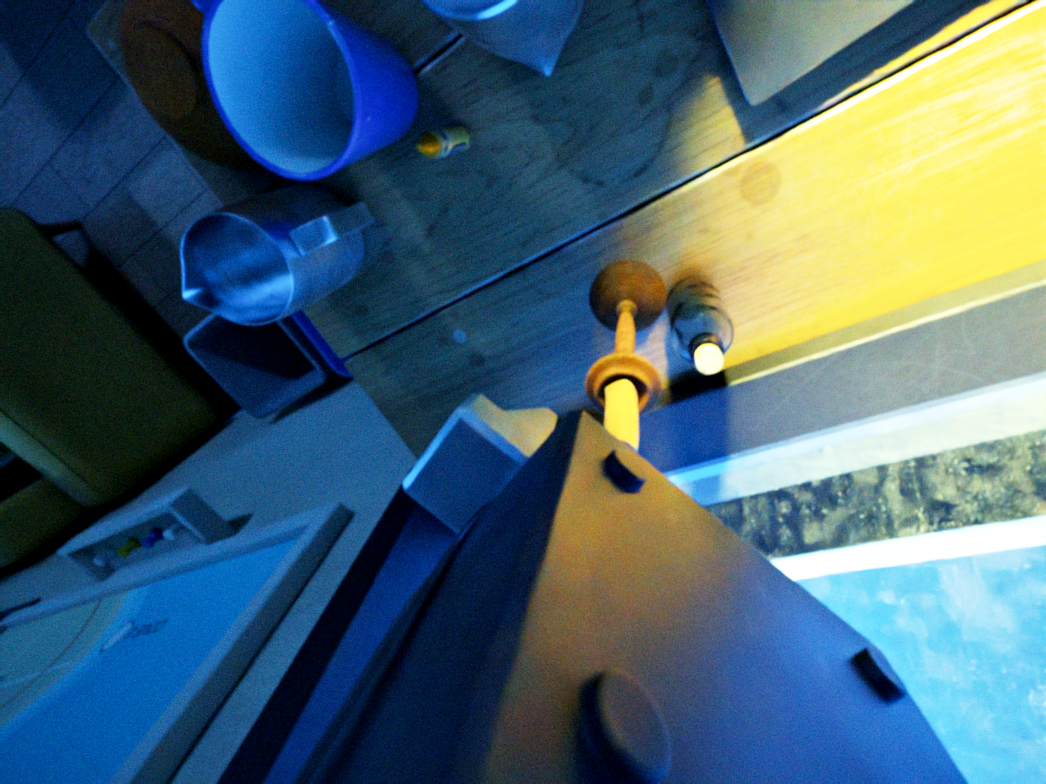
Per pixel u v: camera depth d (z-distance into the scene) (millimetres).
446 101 317
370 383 456
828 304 334
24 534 1255
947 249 302
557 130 312
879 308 328
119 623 574
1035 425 324
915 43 257
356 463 653
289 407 1350
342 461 692
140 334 1548
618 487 58
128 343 1501
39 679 555
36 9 1236
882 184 292
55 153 1440
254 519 678
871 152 284
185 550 675
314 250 321
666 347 376
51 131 1405
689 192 315
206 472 1172
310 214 327
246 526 670
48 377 1307
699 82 284
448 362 425
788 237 317
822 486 436
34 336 1311
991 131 269
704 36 272
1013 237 293
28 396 1257
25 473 1851
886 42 259
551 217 342
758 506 463
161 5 284
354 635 349
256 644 386
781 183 302
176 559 625
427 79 312
